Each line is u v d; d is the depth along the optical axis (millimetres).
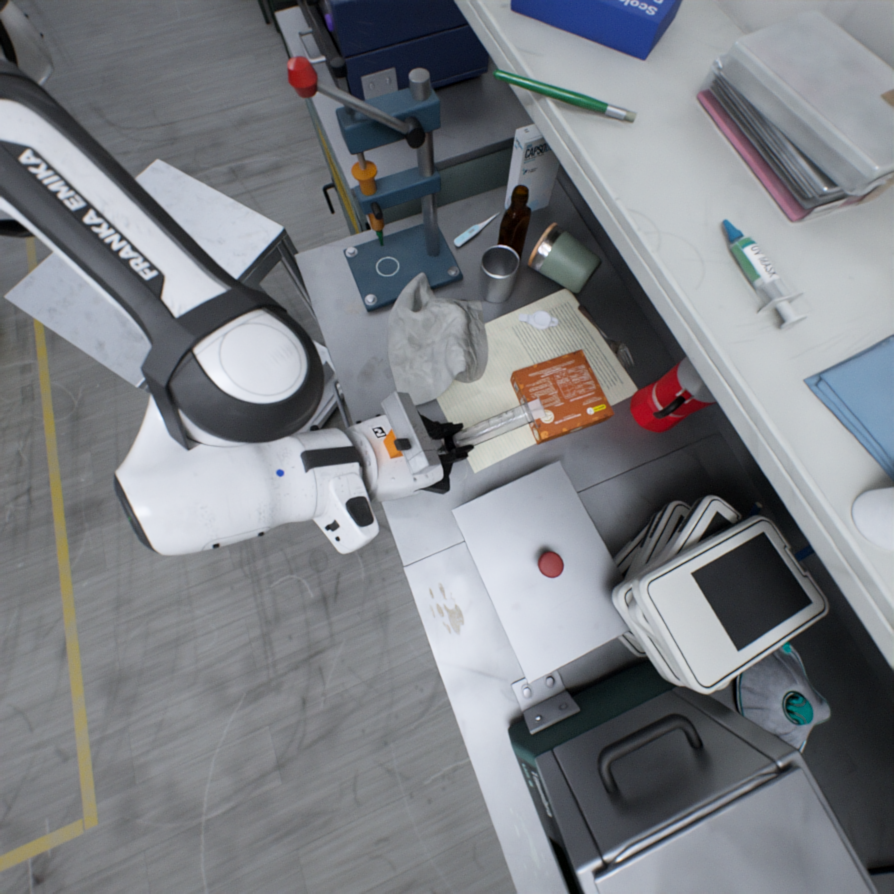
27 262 1792
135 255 211
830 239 341
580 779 358
